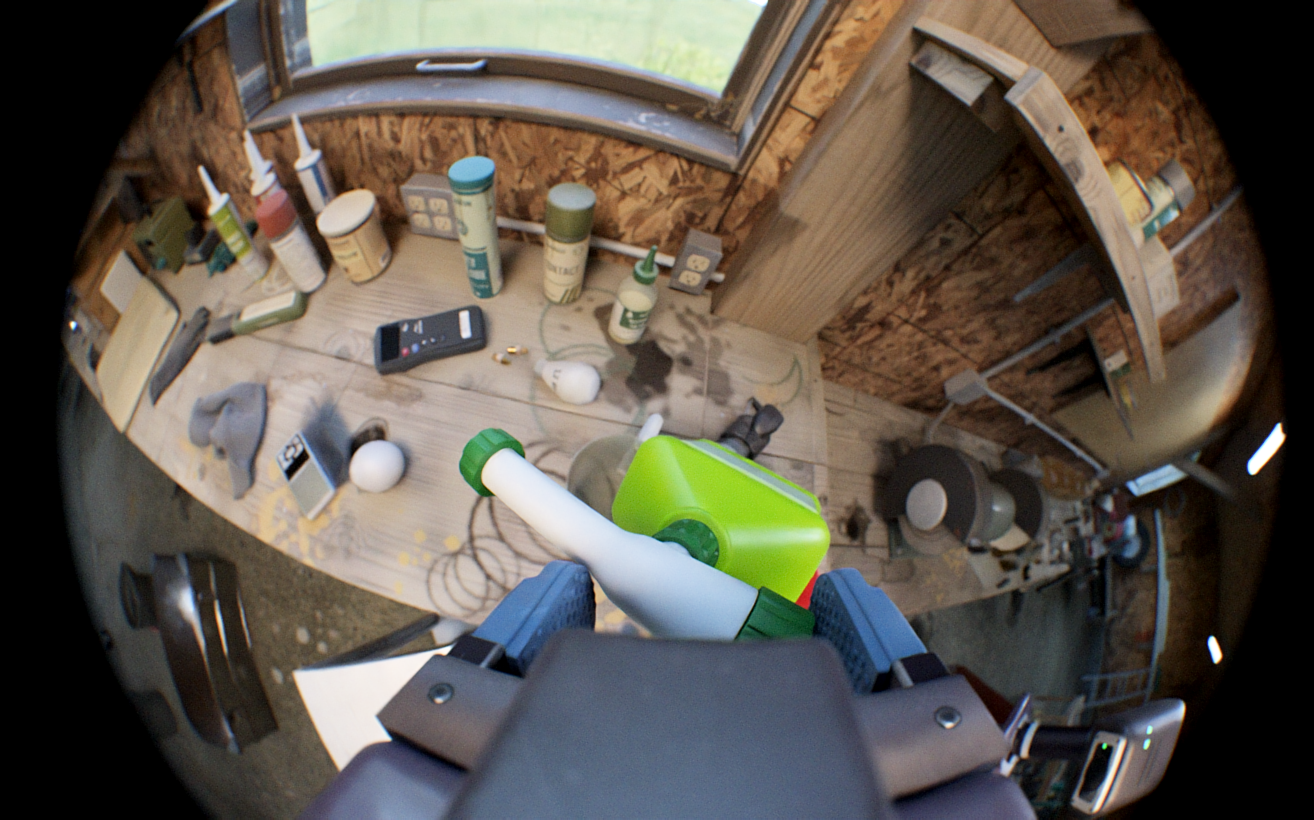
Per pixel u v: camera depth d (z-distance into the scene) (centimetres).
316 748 56.7
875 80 24.2
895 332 70.8
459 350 46.7
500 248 57.6
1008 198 34.6
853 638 6.7
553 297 54.9
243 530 79.8
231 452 27.0
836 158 34.6
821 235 46.0
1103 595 246.7
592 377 48.1
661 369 58.1
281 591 80.3
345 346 42.9
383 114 32.2
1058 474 120.5
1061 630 212.1
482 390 48.1
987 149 25.9
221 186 28.8
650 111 41.4
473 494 42.9
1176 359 36.0
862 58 25.4
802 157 39.2
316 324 41.9
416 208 45.9
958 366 76.9
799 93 32.0
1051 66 11.6
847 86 29.0
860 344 77.0
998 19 10.9
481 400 47.6
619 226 56.1
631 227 56.1
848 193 38.7
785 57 29.9
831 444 85.0
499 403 48.3
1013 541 65.4
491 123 37.8
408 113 33.4
